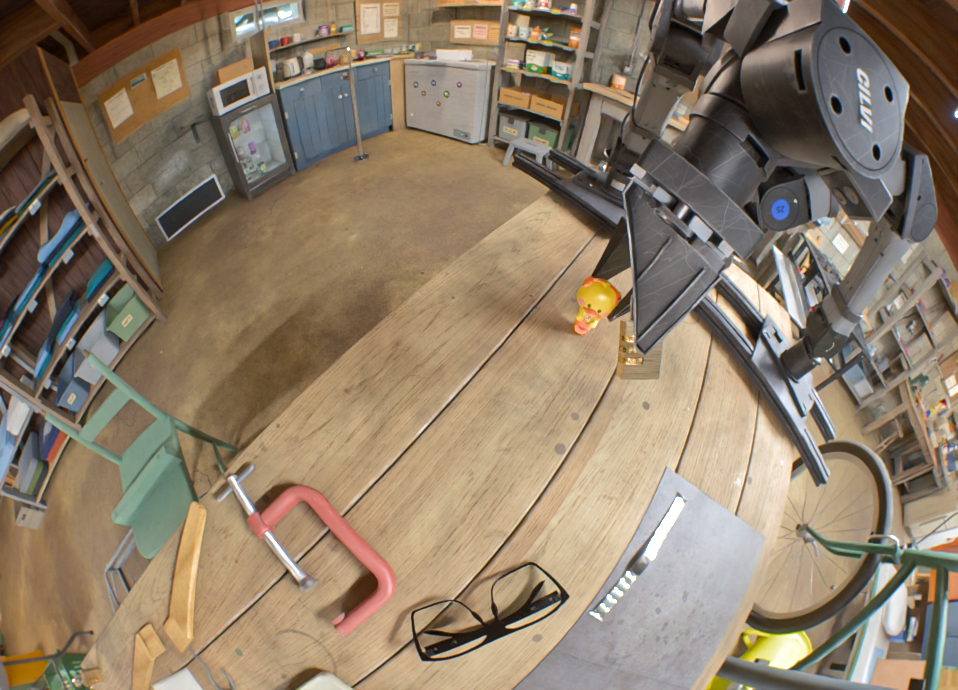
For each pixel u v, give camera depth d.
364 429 0.304
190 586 0.149
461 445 0.303
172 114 1.096
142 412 0.945
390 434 0.304
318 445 0.289
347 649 0.165
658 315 0.162
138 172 1.122
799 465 0.536
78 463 0.589
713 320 0.406
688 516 0.253
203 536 0.200
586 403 0.335
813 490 0.839
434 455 0.295
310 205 1.902
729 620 0.154
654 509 0.262
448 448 0.300
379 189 2.014
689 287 0.141
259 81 1.341
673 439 0.310
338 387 0.328
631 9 1.082
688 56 0.177
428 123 2.595
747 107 0.066
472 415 0.322
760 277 1.470
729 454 0.294
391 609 0.201
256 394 1.119
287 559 0.202
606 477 0.287
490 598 0.215
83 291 0.738
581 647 0.176
